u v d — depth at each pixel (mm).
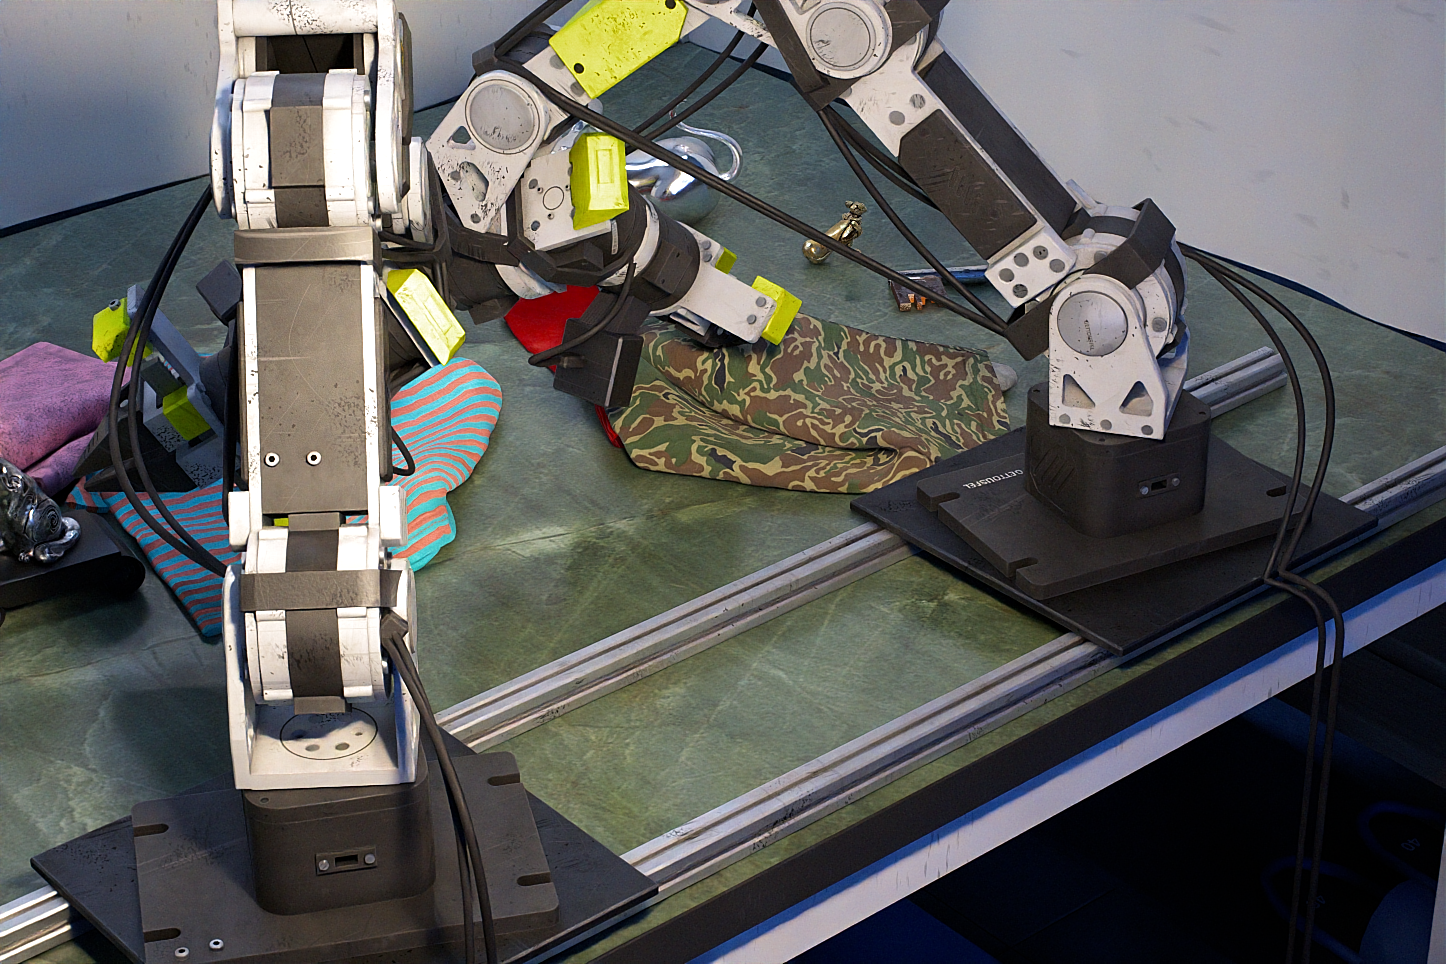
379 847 1269
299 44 1337
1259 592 1569
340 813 1256
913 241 1530
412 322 1461
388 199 1266
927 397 1753
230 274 1559
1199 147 1935
